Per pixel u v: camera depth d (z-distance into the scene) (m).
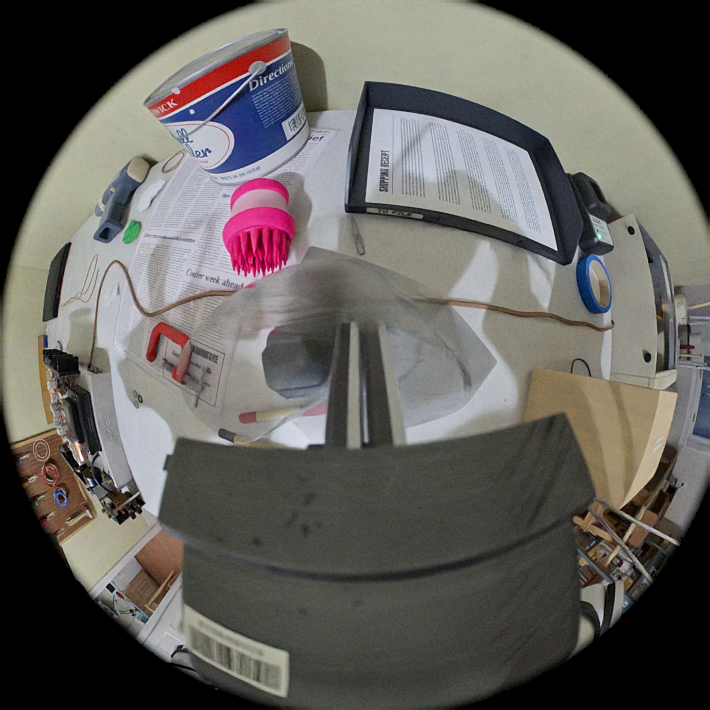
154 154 0.182
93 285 0.208
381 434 0.051
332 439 0.051
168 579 0.845
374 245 0.228
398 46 0.082
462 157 0.215
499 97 0.137
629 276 0.225
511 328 0.236
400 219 0.227
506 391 0.240
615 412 0.102
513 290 0.234
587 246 0.214
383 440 0.050
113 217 0.169
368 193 0.216
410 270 0.230
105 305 0.212
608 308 0.217
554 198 0.211
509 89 0.110
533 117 0.147
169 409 0.229
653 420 0.057
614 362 0.296
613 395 0.108
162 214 0.212
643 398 0.073
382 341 0.081
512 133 0.192
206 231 0.219
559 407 0.178
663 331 0.210
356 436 0.051
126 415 0.226
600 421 0.117
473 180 0.217
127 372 0.223
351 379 0.066
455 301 0.227
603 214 0.174
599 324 0.242
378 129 0.210
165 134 0.149
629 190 0.144
